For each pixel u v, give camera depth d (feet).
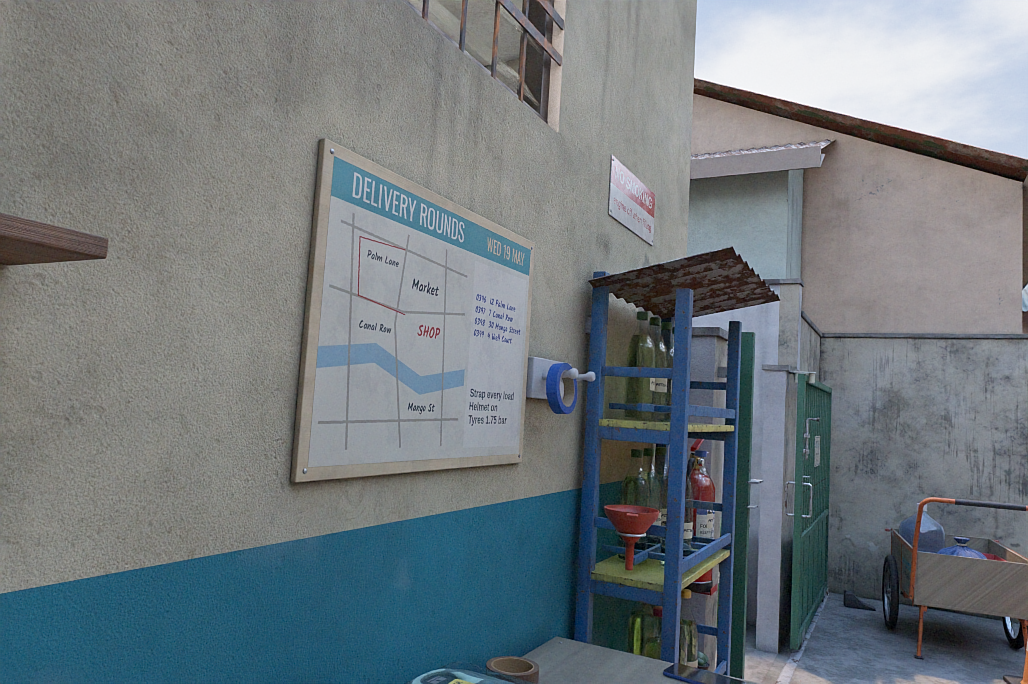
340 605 3.512
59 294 2.328
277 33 3.115
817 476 16.233
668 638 5.528
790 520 14.588
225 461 2.906
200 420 2.800
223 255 2.884
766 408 13.871
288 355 3.195
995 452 17.068
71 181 2.357
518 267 4.988
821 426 16.634
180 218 2.711
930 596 13.565
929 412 17.797
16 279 2.215
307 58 3.272
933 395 17.794
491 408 4.688
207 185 2.814
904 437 17.998
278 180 3.131
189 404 2.756
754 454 15.418
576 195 5.944
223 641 2.909
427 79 4.087
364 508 3.659
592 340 6.085
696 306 7.370
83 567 2.408
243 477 2.986
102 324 2.454
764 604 13.524
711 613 8.649
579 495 6.082
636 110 7.221
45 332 2.292
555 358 5.629
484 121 4.642
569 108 5.798
